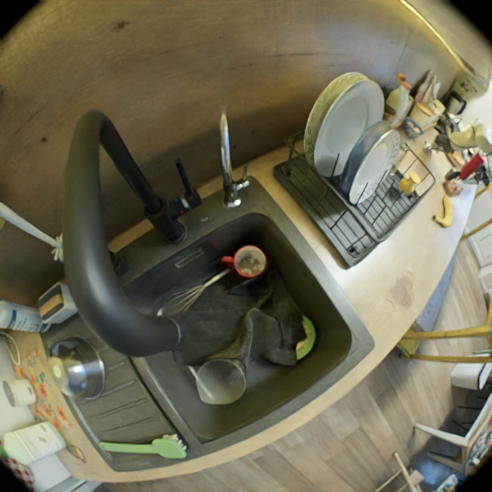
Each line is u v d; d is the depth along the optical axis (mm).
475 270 1298
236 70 256
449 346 1066
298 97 381
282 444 926
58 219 280
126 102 209
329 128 336
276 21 181
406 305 384
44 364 317
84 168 87
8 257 220
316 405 321
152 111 250
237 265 600
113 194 339
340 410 1000
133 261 415
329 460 837
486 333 329
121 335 73
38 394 274
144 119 254
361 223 321
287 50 248
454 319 1148
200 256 502
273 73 292
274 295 559
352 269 418
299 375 409
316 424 974
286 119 435
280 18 176
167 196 448
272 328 491
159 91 226
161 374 373
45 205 236
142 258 418
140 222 457
